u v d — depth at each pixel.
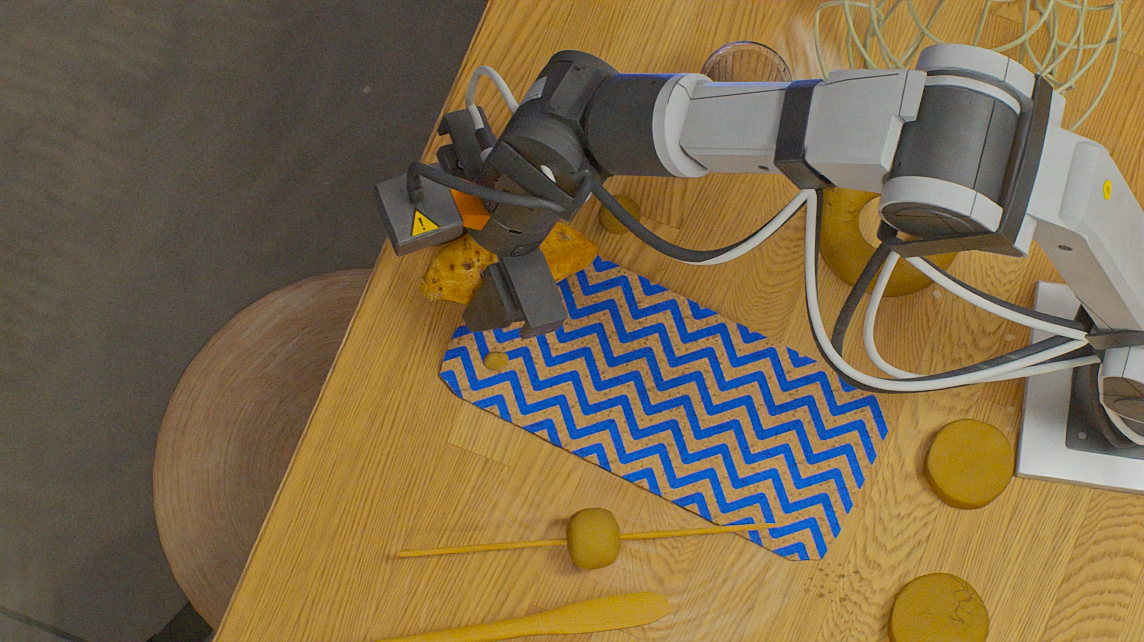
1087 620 1.761
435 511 1.779
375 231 2.667
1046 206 1.454
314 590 1.765
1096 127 1.851
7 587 2.572
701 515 1.774
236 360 2.064
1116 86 1.859
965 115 1.434
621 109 1.540
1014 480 1.785
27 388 2.624
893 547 1.773
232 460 2.044
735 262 1.825
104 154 2.687
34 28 2.722
